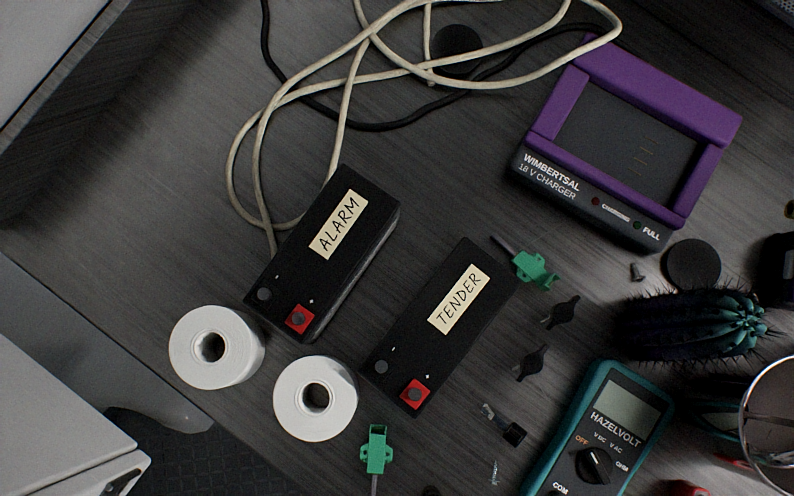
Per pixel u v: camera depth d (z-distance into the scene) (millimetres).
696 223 698
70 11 601
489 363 679
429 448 669
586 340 682
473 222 698
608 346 682
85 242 694
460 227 697
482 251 599
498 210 699
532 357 633
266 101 714
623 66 655
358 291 688
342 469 666
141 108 712
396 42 722
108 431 586
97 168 704
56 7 584
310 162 705
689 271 682
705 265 683
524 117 712
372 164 705
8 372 554
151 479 1534
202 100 714
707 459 627
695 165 652
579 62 657
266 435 670
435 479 665
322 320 615
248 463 1539
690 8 682
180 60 719
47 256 692
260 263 692
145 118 711
